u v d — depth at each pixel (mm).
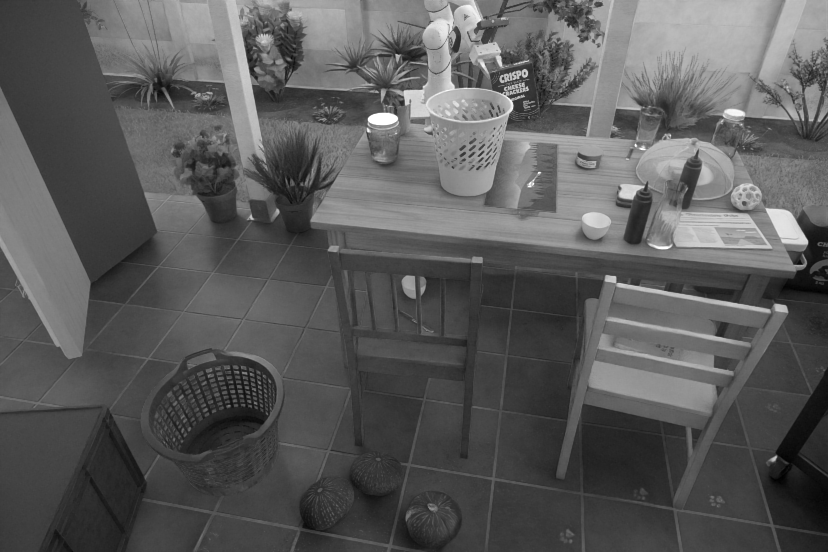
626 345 1880
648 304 1479
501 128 1923
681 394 1750
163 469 2083
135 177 2961
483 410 2272
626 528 1896
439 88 2825
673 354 1847
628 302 1494
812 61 3950
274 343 2568
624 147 2355
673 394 1750
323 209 2014
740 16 4004
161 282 2908
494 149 1963
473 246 1949
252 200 3265
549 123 4294
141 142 4138
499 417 2247
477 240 1873
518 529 1897
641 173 2188
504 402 2301
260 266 3002
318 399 2322
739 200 1946
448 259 1544
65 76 2484
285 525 1918
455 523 1821
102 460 1751
